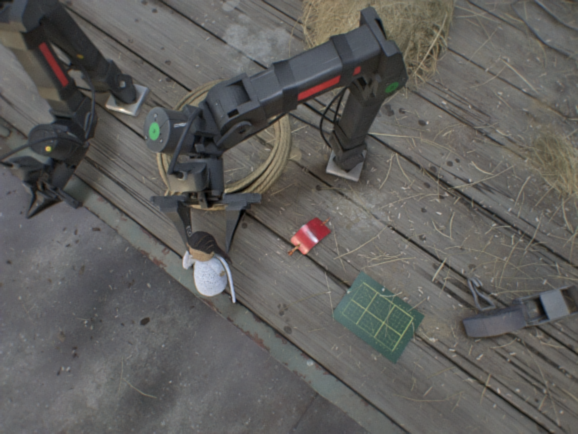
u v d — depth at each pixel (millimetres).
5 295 1745
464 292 864
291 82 494
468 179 941
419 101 1001
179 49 1044
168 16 1075
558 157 920
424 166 950
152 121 495
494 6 1085
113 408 1616
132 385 1641
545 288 868
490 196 929
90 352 1678
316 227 877
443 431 787
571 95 1010
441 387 810
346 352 829
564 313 809
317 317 849
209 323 1714
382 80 539
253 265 881
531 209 920
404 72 545
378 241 896
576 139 974
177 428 1596
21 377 1648
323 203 922
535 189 934
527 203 924
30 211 793
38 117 985
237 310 852
